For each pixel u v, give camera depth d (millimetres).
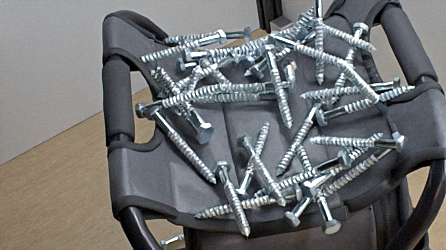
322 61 852
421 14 1238
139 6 1417
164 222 1273
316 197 746
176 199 756
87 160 1389
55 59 1374
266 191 765
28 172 1386
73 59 1393
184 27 1486
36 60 1356
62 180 1363
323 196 745
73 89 1419
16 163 1405
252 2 1544
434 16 1216
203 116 840
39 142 1429
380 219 765
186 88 822
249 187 781
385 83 797
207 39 883
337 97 824
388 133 777
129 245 1250
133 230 707
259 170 768
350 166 737
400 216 765
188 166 786
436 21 1217
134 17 946
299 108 835
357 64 849
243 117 836
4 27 1298
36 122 1408
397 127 773
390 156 764
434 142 731
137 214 714
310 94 816
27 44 1334
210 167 794
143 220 715
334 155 793
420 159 734
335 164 737
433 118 741
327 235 766
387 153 752
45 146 1426
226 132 826
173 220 740
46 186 1358
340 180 757
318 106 818
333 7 928
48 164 1394
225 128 830
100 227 1282
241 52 886
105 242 1260
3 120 1371
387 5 862
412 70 785
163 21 1457
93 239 1267
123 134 776
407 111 769
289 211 764
